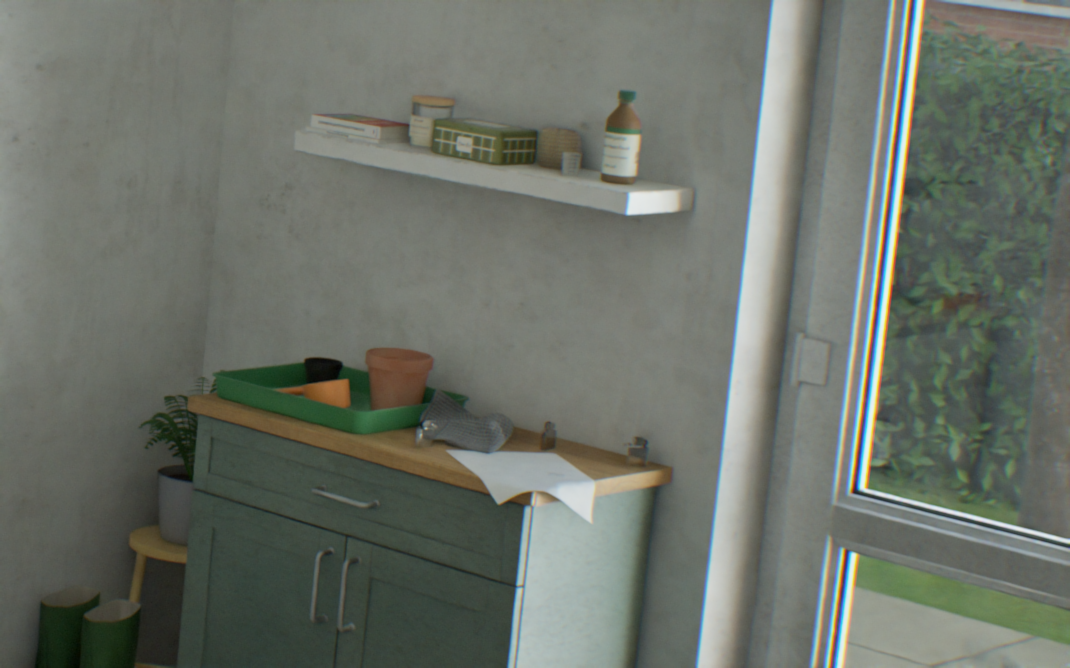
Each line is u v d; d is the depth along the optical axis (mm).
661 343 5550
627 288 5597
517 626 5330
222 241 6328
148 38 6111
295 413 5708
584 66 5638
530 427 5777
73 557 6216
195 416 6074
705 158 5457
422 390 5794
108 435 6226
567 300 5698
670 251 5524
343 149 5807
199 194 6291
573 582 5422
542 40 5705
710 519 5493
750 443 5526
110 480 6253
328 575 5624
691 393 5508
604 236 5628
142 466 6312
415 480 5461
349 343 6093
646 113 5544
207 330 6373
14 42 5862
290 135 6175
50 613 6034
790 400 5546
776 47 5368
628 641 5574
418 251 5951
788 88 5416
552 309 5724
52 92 5954
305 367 5953
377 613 5551
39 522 6131
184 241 6284
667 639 5576
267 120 6218
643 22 5537
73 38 5968
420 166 5673
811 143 5483
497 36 5781
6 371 5996
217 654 5849
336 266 6106
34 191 5966
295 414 5709
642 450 5525
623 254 5599
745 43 5382
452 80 5865
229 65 6285
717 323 5459
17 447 6053
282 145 6192
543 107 5712
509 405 5811
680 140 5494
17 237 5955
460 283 5880
